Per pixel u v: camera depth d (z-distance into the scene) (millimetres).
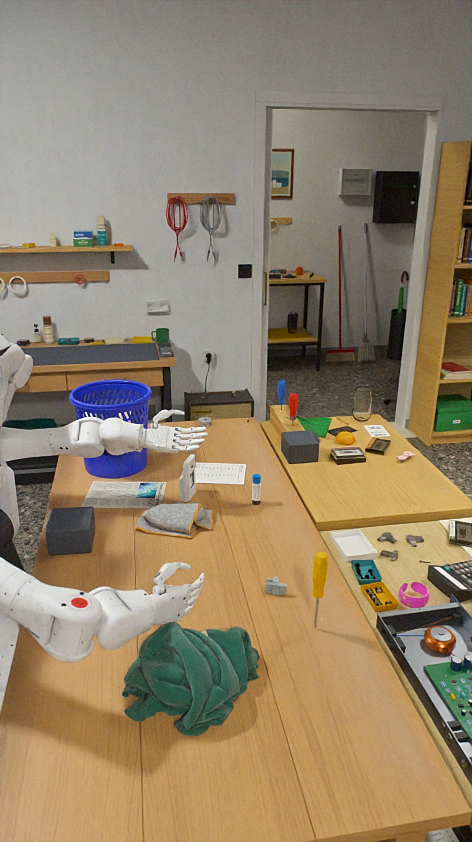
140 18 3239
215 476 1999
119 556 1580
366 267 5915
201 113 3456
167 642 1160
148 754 1039
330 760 1030
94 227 3579
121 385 2102
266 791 977
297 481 2018
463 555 1662
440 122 3700
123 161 3477
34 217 3504
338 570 1528
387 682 1190
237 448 2213
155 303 3764
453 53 3570
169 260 3722
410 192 5690
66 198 3496
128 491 1904
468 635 1368
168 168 3531
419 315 4139
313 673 1210
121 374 3374
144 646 1181
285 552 1601
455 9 3486
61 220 3534
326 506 1866
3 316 3674
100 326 3796
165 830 918
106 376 3363
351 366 5889
